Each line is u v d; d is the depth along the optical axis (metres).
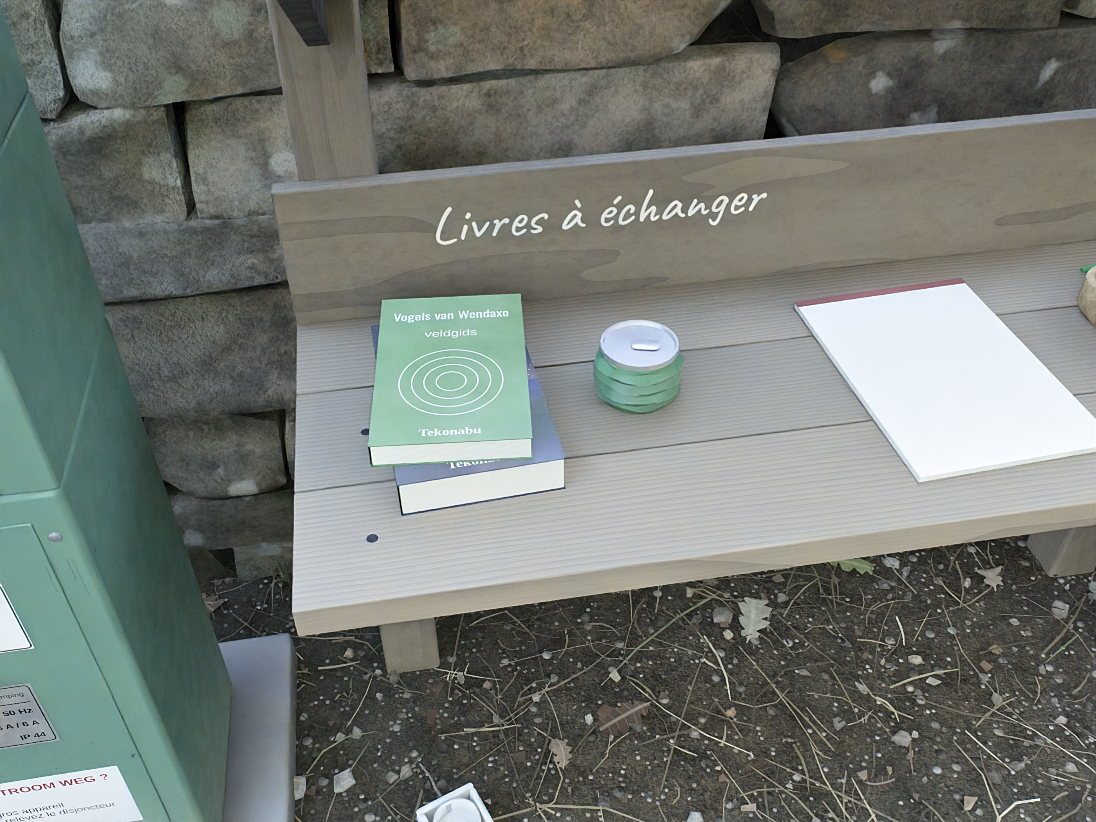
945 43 0.984
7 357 0.606
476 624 1.237
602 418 0.759
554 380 0.793
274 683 1.129
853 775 1.084
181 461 1.154
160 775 0.877
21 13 0.822
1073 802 1.059
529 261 0.849
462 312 0.783
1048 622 1.229
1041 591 1.264
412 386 0.717
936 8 0.964
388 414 0.695
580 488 0.705
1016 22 0.975
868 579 1.280
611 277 0.872
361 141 0.778
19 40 0.834
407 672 1.187
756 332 0.837
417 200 0.798
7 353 0.606
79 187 0.921
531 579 0.646
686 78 0.958
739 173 0.830
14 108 0.667
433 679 1.180
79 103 0.893
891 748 1.106
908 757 1.098
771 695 1.157
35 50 0.843
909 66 0.995
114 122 0.882
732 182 0.834
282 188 0.780
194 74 0.873
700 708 1.146
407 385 0.718
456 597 0.644
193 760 0.922
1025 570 1.289
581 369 0.803
